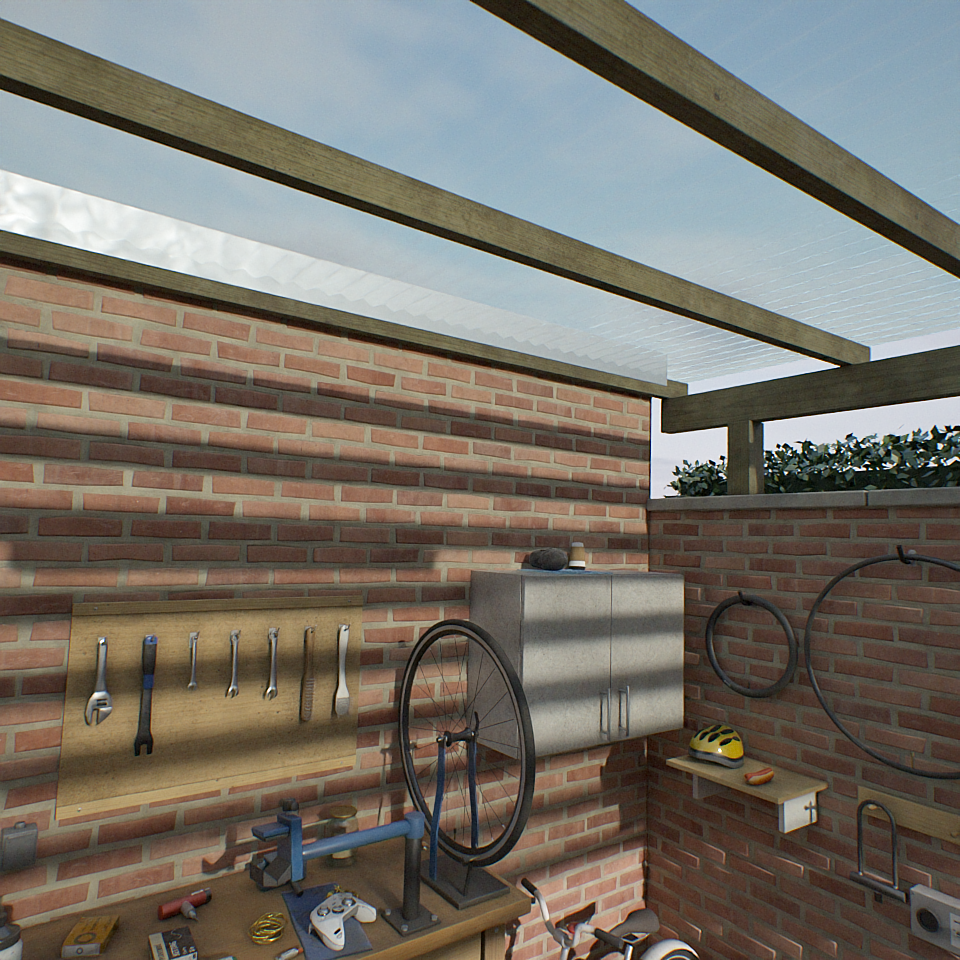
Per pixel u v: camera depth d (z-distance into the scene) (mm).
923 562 2183
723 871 2663
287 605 2077
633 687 2516
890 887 2143
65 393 1792
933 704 2135
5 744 1691
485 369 2581
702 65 1058
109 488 1842
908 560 2175
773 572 2579
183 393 1956
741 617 2669
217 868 1957
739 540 2700
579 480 2827
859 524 2346
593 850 2782
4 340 1726
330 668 2151
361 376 2278
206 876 1941
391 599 2306
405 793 2306
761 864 2545
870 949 2237
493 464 2578
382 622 2289
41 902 1719
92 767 1774
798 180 1253
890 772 2222
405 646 2333
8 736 1696
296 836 1565
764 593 2602
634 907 2898
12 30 1047
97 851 1793
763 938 2521
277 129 1275
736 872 2623
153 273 1880
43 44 1069
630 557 2981
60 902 1742
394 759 2287
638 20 977
